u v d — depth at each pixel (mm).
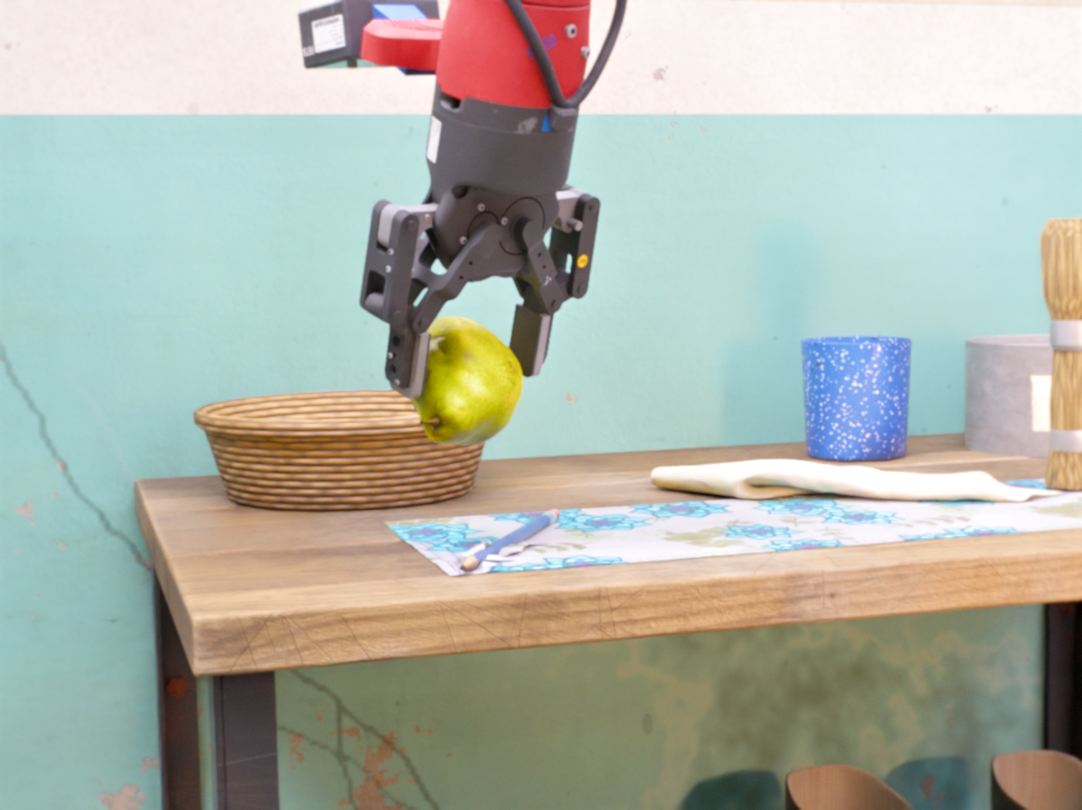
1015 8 1471
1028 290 1500
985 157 1476
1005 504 1090
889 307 1464
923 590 925
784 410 1446
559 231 955
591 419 1400
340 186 1326
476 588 871
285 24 1303
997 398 1333
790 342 1442
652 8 1382
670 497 1154
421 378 907
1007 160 1482
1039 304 1504
